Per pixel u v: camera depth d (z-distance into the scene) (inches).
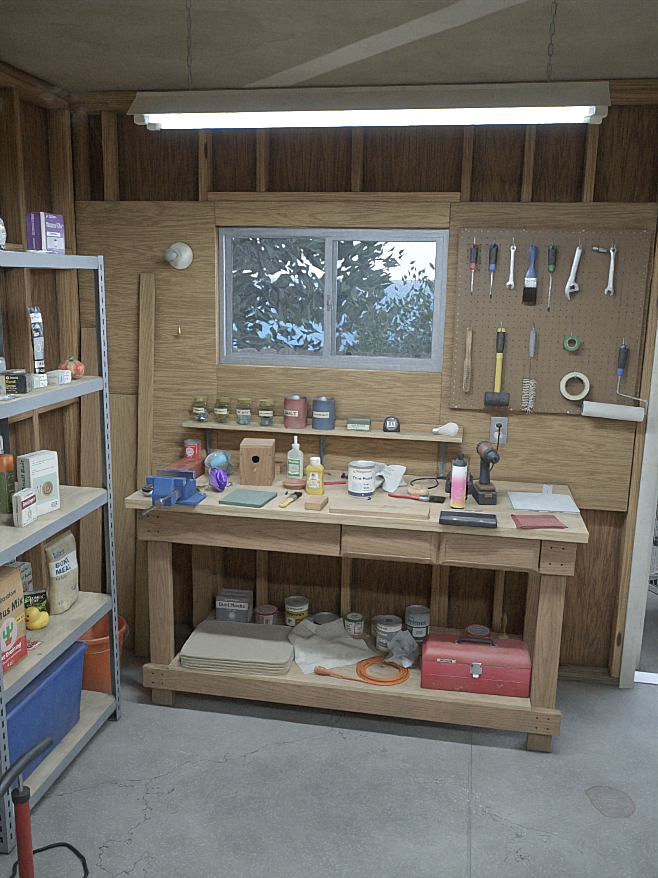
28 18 93.63
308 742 116.69
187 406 138.97
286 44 102.04
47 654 99.40
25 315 123.06
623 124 120.18
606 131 120.82
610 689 133.63
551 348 124.55
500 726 114.39
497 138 123.90
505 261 123.16
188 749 114.37
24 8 90.09
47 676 103.34
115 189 135.29
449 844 96.21
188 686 122.76
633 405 124.00
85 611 112.01
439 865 92.73
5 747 91.00
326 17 91.10
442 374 129.53
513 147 123.73
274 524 114.51
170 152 133.92
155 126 85.13
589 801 104.70
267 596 146.90
